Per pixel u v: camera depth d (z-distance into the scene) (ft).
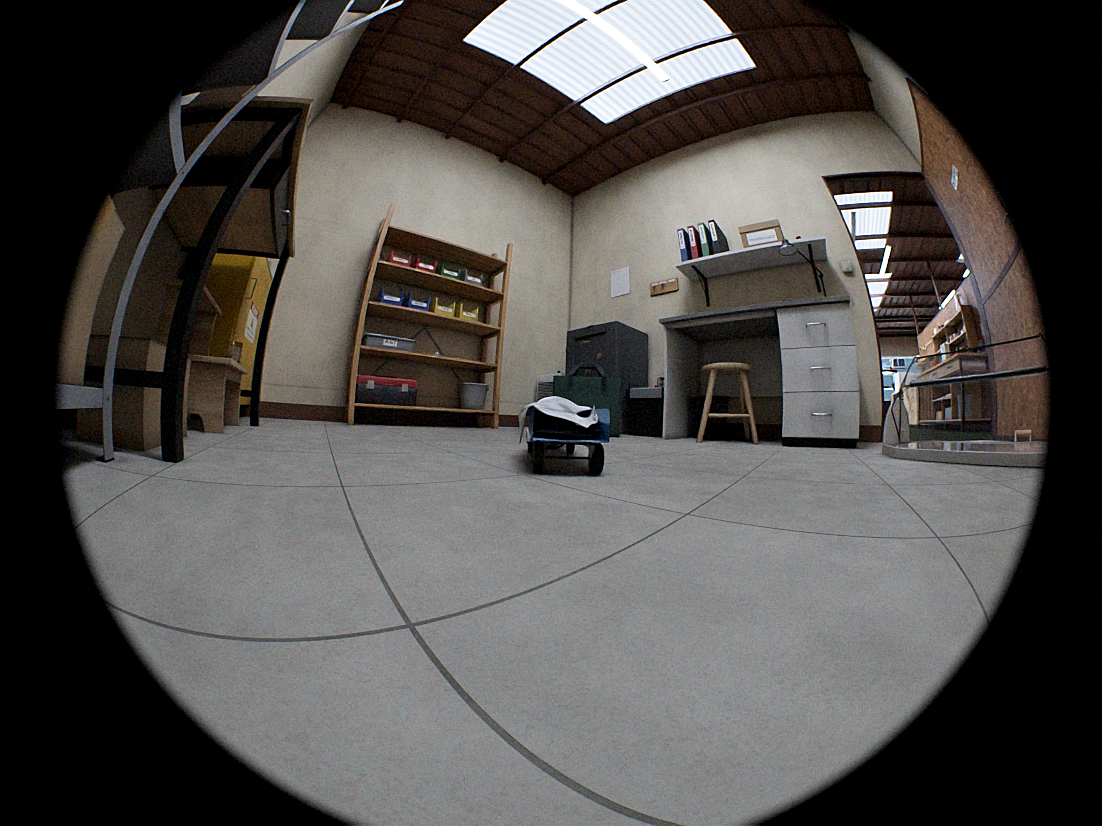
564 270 10.187
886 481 1.134
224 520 0.510
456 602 0.501
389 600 0.458
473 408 7.087
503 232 8.430
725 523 0.976
